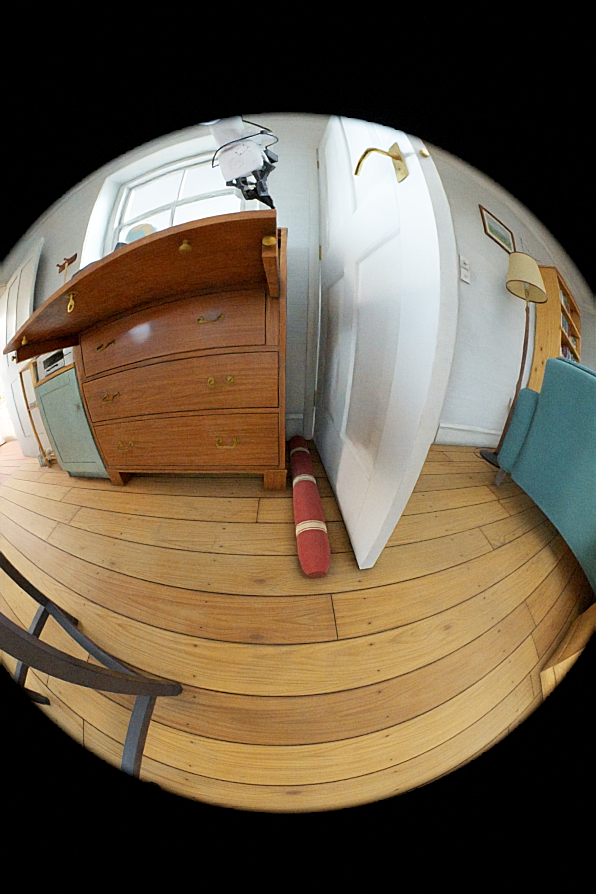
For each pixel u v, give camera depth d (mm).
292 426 1148
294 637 361
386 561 529
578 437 223
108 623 296
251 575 503
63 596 291
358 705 205
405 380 302
